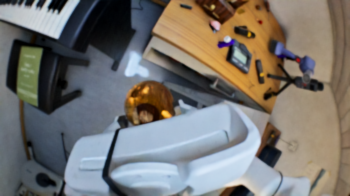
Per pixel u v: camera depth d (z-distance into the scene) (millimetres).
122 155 87
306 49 402
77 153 90
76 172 68
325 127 337
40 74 308
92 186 58
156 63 909
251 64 375
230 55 309
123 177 60
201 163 58
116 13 306
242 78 370
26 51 228
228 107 111
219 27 278
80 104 827
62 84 441
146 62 955
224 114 105
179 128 103
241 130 78
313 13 158
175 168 68
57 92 437
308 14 195
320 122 404
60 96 480
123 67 901
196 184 62
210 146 81
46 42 564
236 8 234
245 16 327
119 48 653
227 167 58
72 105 799
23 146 482
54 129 747
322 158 262
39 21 106
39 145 664
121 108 963
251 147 59
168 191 80
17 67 210
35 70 286
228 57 316
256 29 358
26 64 246
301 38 375
